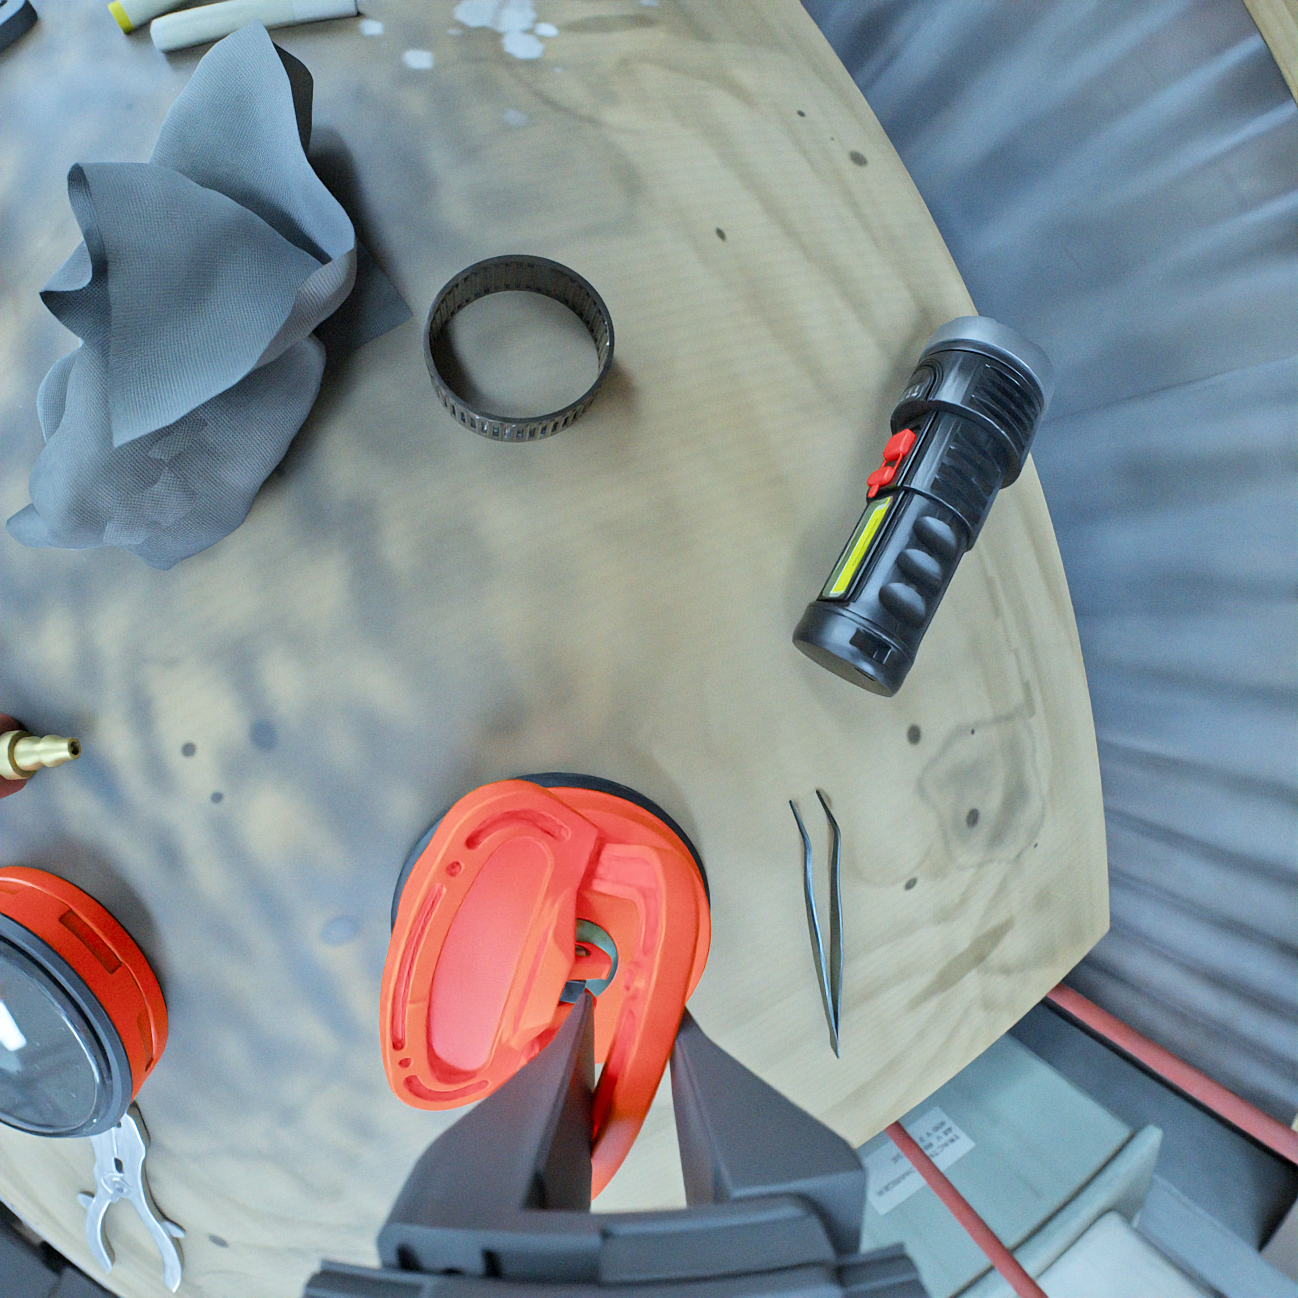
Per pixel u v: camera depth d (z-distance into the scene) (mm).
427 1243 51
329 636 166
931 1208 348
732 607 204
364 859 176
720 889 215
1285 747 253
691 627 200
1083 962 536
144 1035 139
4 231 106
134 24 101
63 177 110
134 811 150
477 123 156
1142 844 409
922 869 245
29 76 92
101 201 65
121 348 81
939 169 286
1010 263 287
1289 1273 186
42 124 100
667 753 203
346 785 172
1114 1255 250
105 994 126
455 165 156
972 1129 400
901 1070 263
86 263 74
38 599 132
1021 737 256
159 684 150
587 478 185
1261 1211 248
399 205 153
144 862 152
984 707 245
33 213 109
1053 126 208
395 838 178
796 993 232
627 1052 107
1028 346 165
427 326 146
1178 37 124
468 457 173
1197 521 268
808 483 208
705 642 202
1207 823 326
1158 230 200
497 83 155
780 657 211
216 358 98
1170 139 161
